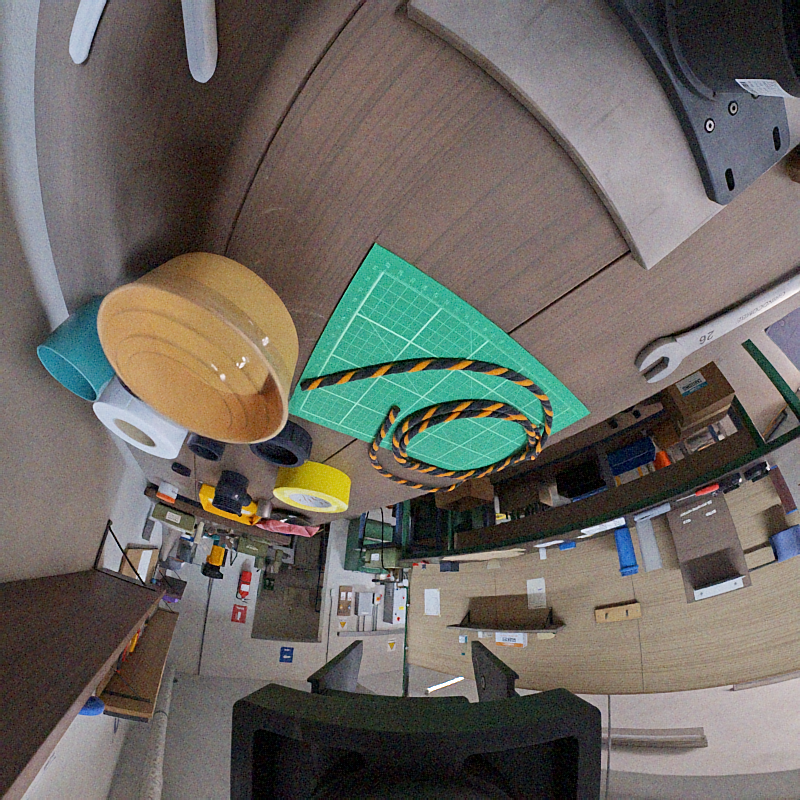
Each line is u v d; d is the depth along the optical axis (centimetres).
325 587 350.3
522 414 28.3
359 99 7.7
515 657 128.7
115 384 23.3
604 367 21.8
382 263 15.7
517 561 168.4
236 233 13.5
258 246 14.5
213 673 185.8
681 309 14.7
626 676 73.5
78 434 26.7
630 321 17.1
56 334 11.0
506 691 5.9
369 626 353.8
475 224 13.4
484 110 7.8
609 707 70.7
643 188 8.2
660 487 110.5
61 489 23.3
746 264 9.2
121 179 8.1
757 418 150.2
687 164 6.0
